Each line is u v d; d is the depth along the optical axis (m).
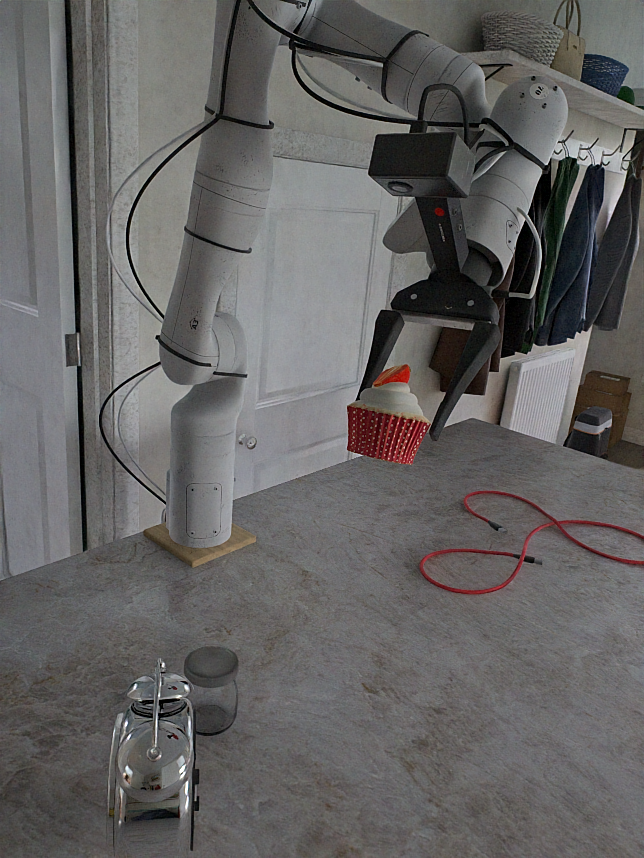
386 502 1.212
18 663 0.740
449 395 0.553
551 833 0.599
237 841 0.564
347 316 2.103
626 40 2.987
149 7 1.350
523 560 1.045
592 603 0.959
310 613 0.876
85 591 0.877
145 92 1.395
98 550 0.973
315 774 0.636
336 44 0.744
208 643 0.801
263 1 0.693
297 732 0.683
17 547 1.942
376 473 1.333
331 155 1.826
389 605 0.909
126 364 1.531
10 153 1.534
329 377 2.124
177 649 0.786
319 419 2.142
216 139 0.765
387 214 2.098
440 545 1.079
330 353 2.093
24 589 0.869
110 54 1.310
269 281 1.819
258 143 0.766
